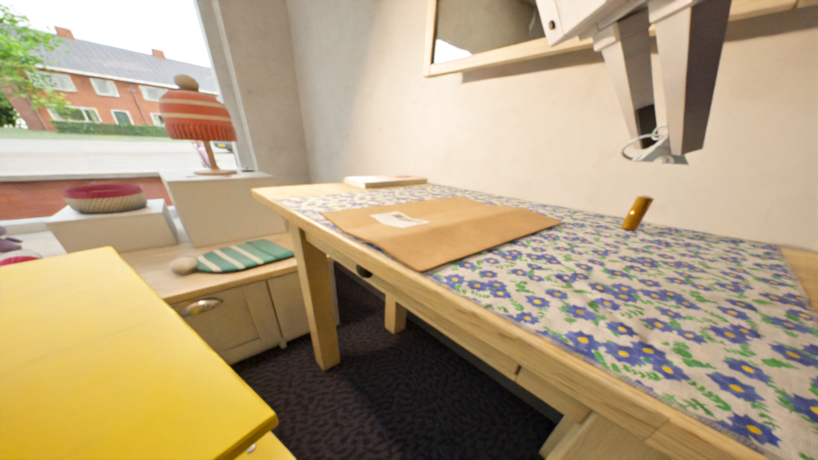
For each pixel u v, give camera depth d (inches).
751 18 12.64
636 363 5.66
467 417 29.14
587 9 4.78
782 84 12.59
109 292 8.37
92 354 6.03
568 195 20.94
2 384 5.24
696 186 15.70
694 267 10.65
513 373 10.28
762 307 8.00
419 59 27.18
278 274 31.00
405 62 28.62
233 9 38.90
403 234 11.74
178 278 27.84
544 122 20.56
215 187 33.76
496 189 25.42
